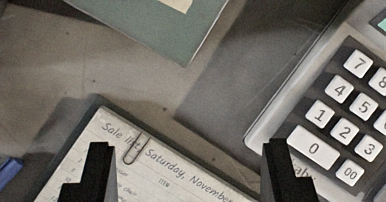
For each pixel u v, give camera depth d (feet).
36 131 1.782
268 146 0.668
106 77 1.777
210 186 1.819
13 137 1.778
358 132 1.771
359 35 1.723
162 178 1.798
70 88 1.771
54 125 1.785
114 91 1.787
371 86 1.734
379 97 1.760
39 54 1.744
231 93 1.826
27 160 1.794
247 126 1.850
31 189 1.803
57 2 1.725
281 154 0.648
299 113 1.742
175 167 1.796
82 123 1.783
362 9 1.666
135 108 1.802
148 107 1.806
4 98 1.755
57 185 1.767
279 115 1.748
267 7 1.793
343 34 1.718
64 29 1.740
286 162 0.635
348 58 1.729
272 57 1.821
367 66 1.718
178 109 1.817
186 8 1.469
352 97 1.751
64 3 1.727
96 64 1.767
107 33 1.755
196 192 1.817
